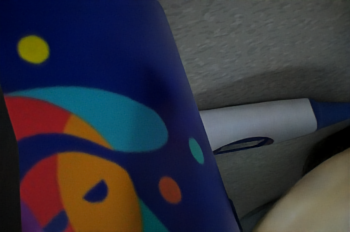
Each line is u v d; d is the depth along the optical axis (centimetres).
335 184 22.0
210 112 27.4
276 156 38.8
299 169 43.8
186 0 19.2
